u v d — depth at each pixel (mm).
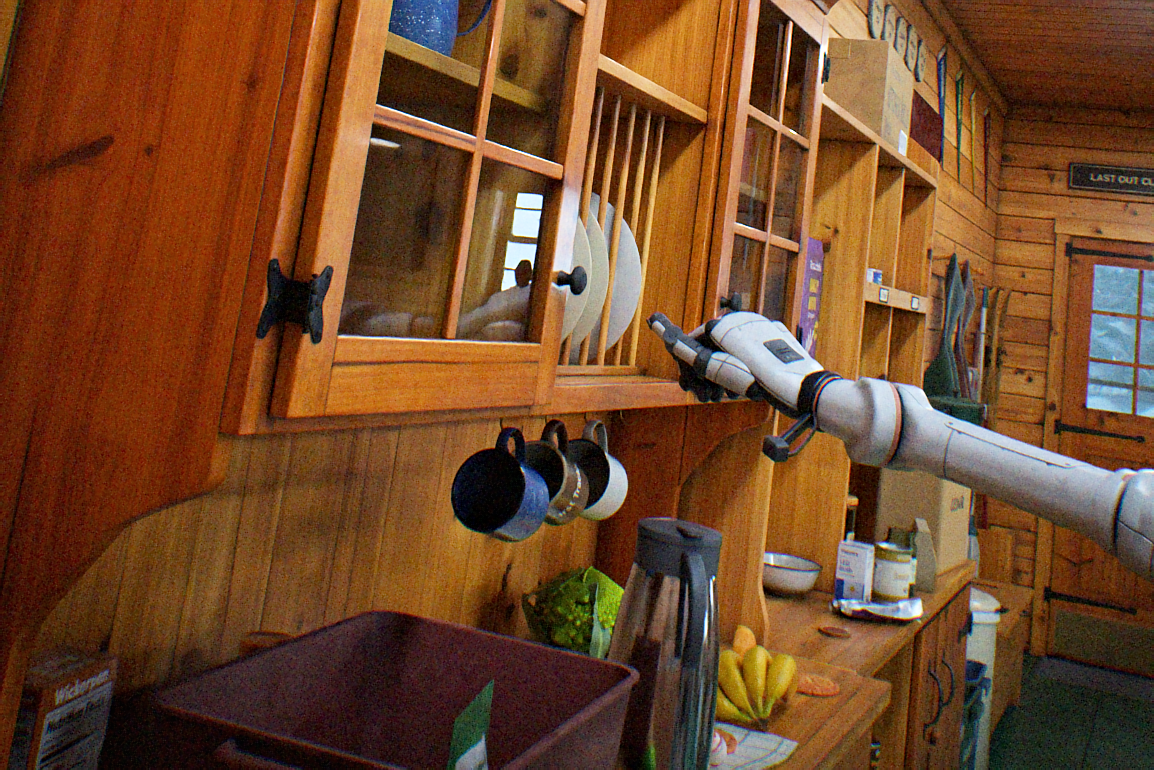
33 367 1064
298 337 1010
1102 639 6522
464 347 1236
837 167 3017
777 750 1739
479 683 1370
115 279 1053
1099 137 7072
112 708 1294
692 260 1901
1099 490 1203
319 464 1590
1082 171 7044
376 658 1400
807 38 2316
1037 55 6006
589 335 1715
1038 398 6889
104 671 1135
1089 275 6932
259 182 1023
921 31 5023
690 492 2360
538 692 1349
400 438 1752
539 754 1061
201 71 1069
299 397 1008
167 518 1354
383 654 1404
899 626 2577
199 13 1084
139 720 1329
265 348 1001
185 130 1061
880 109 3159
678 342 1560
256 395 993
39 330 1070
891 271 3319
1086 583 6615
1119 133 7038
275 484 1514
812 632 2430
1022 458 1271
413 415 1198
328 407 1043
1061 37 5602
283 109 1030
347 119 1050
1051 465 1251
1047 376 6877
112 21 1117
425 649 1397
